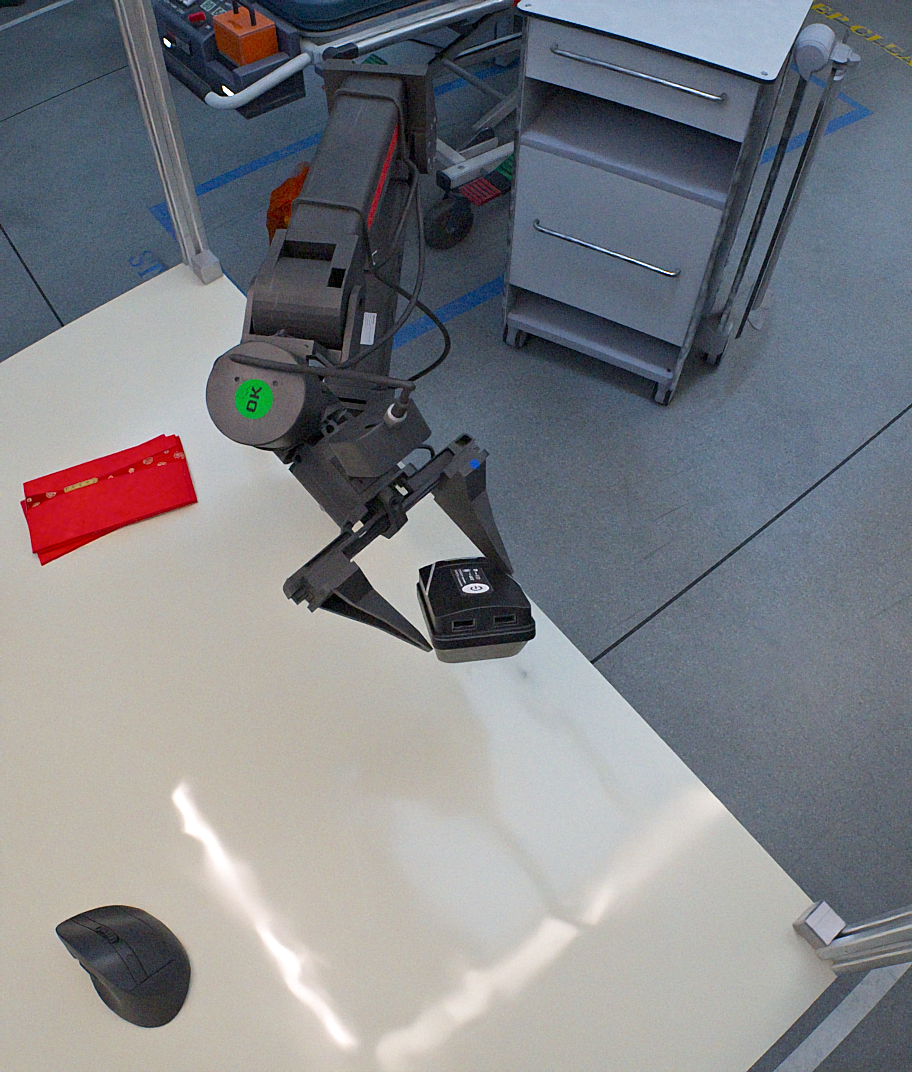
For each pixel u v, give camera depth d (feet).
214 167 8.072
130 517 2.780
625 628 5.633
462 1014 2.088
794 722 5.310
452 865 2.287
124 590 2.688
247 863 2.275
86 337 3.243
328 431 1.862
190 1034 2.038
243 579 2.716
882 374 6.829
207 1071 1.992
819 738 5.254
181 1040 2.029
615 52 4.362
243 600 2.679
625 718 2.505
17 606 2.650
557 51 4.432
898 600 5.757
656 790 2.396
